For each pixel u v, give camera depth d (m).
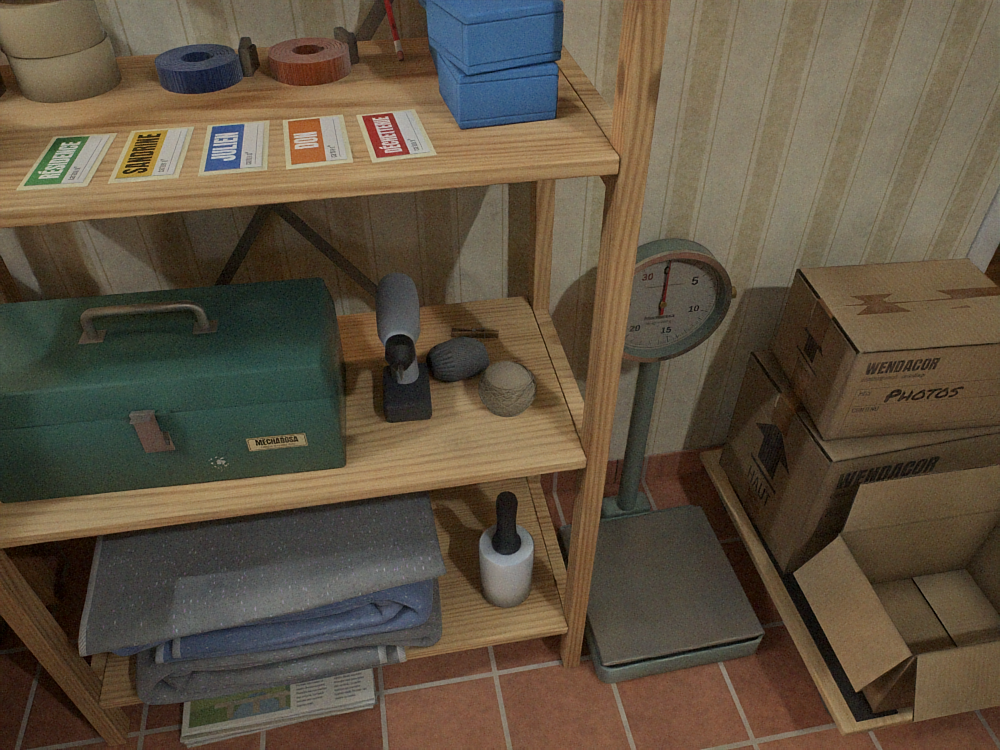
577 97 0.822
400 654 1.229
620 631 1.346
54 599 1.456
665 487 1.691
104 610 1.052
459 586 1.340
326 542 1.143
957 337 1.101
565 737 1.283
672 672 1.369
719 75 1.114
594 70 1.075
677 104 1.132
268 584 1.080
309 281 1.001
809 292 1.198
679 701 1.330
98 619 1.040
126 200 0.656
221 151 0.720
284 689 1.314
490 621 1.290
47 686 1.346
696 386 1.548
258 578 1.094
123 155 0.716
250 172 0.691
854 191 1.296
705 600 1.392
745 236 1.318
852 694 1.199
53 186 0.671
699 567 1.445
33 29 0.760
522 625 1.284
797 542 1.300
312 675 1.191
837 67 1.138
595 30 1.038
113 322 0.935
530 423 1.047
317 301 0.968
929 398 1.156
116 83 0.845
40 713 1.309
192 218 1.113
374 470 0.983
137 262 1.144
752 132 1.186
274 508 0.952
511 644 1.410
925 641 1.262
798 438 1.244
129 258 1.137
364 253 1.205
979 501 1.225
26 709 1.314
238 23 0.952
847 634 1.154
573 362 1.442
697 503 1.657
